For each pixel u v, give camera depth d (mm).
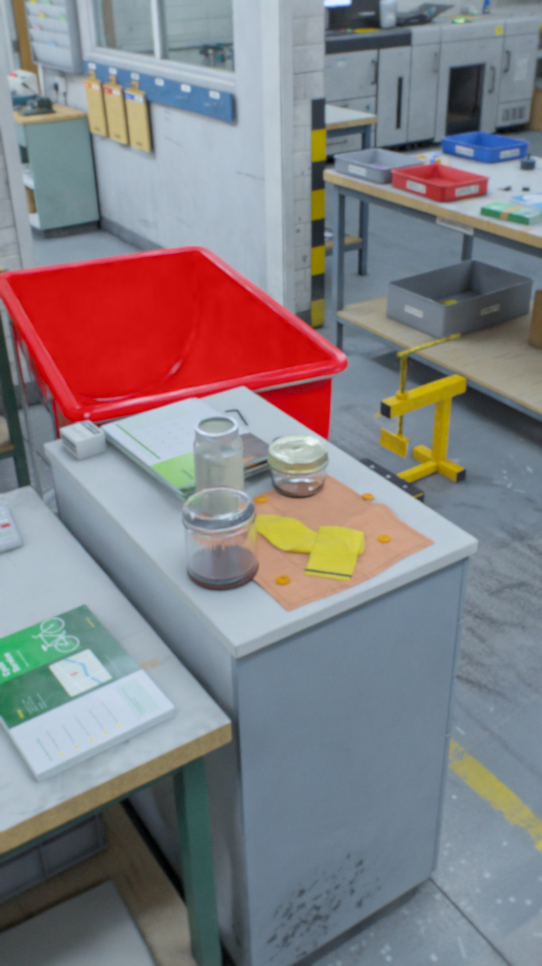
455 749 2340
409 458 3613
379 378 4253
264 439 1861
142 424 1863
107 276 2940
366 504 1643
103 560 1765
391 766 1700
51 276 2871
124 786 1277
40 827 1222
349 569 1474
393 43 7844
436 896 1988
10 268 3783
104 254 5968
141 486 1715
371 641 1511
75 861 1806
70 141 6088
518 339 4039
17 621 1546
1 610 1572
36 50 6413
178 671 1433
